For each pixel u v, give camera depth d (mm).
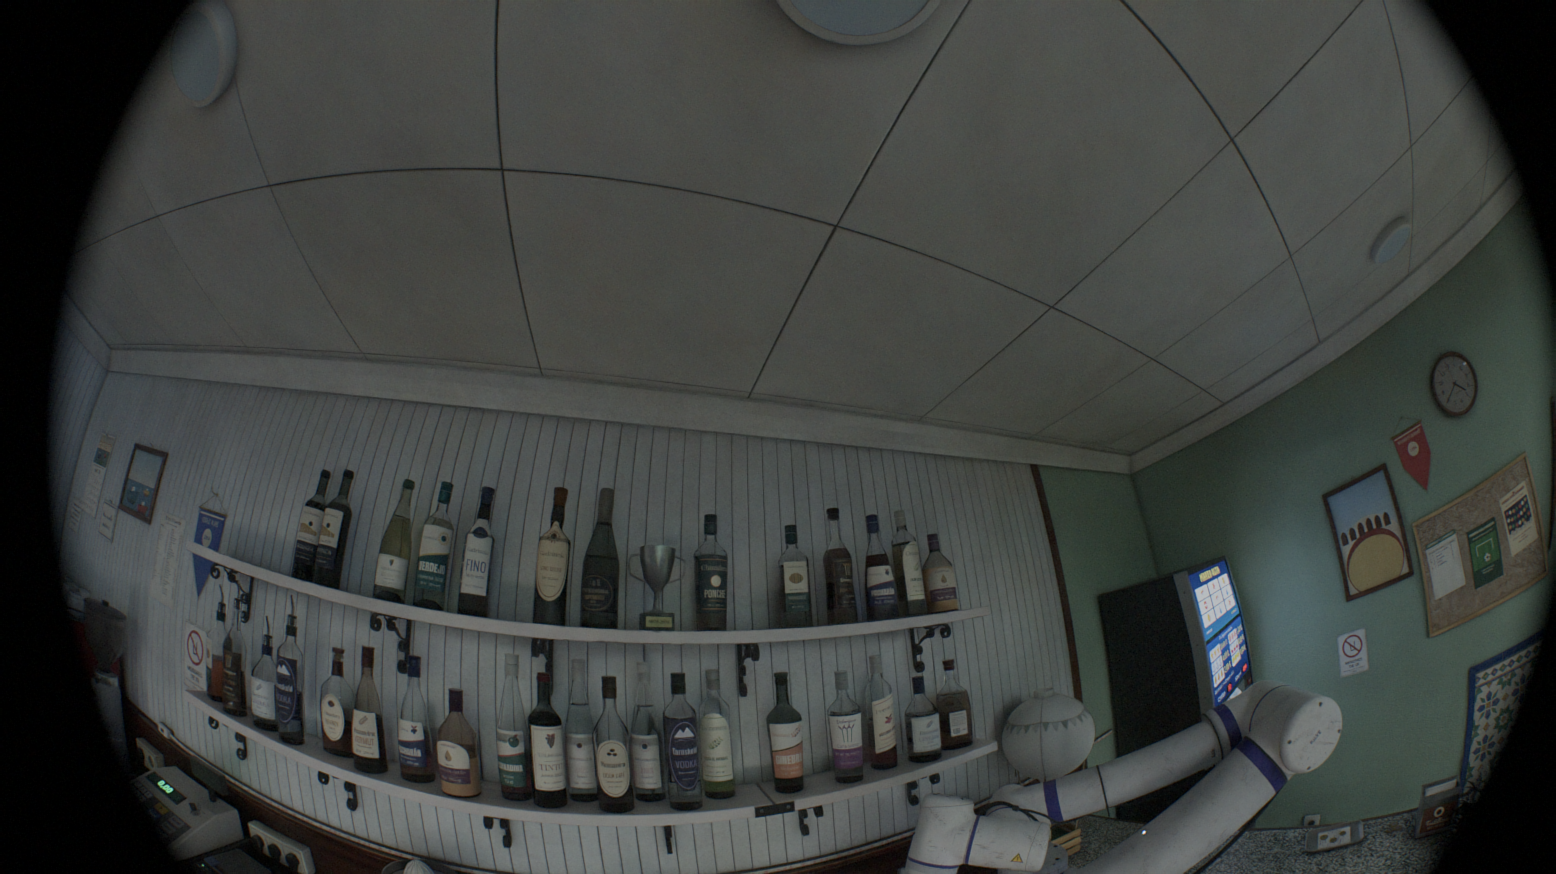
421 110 355
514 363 965
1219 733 437
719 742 791
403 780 454
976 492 1510
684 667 923
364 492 752
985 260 796
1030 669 1263
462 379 945
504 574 849
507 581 845
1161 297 869
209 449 475
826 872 755
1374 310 692
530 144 478
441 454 889
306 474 672
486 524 809
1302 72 227
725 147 554
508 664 697
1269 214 551
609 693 731
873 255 783
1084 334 1027
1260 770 292
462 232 585
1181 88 380
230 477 510
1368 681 553
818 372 1145
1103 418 1539
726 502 1152
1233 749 375
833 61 439
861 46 418
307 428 710
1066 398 1364
